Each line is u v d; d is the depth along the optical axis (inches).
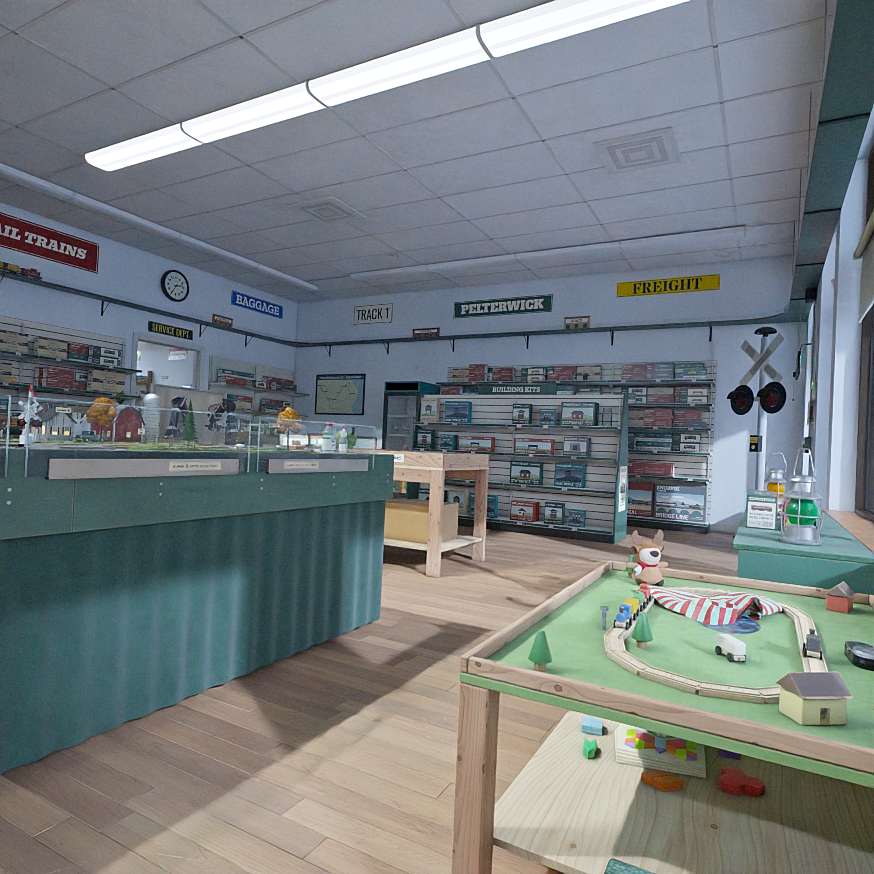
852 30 85.15
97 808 53.80
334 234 267.32
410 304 361.66
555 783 51.61
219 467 75.34
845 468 145.06
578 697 39.09
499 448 258.19
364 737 68.97
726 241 253.76
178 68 150.95
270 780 59.46
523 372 313.17
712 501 278.63
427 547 155.11
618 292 302.14
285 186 218.33
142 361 482.49
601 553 202.46
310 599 93.61
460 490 257.37
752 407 271.88
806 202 142.24
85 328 279.86
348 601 102.45
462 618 118.47
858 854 44.06
